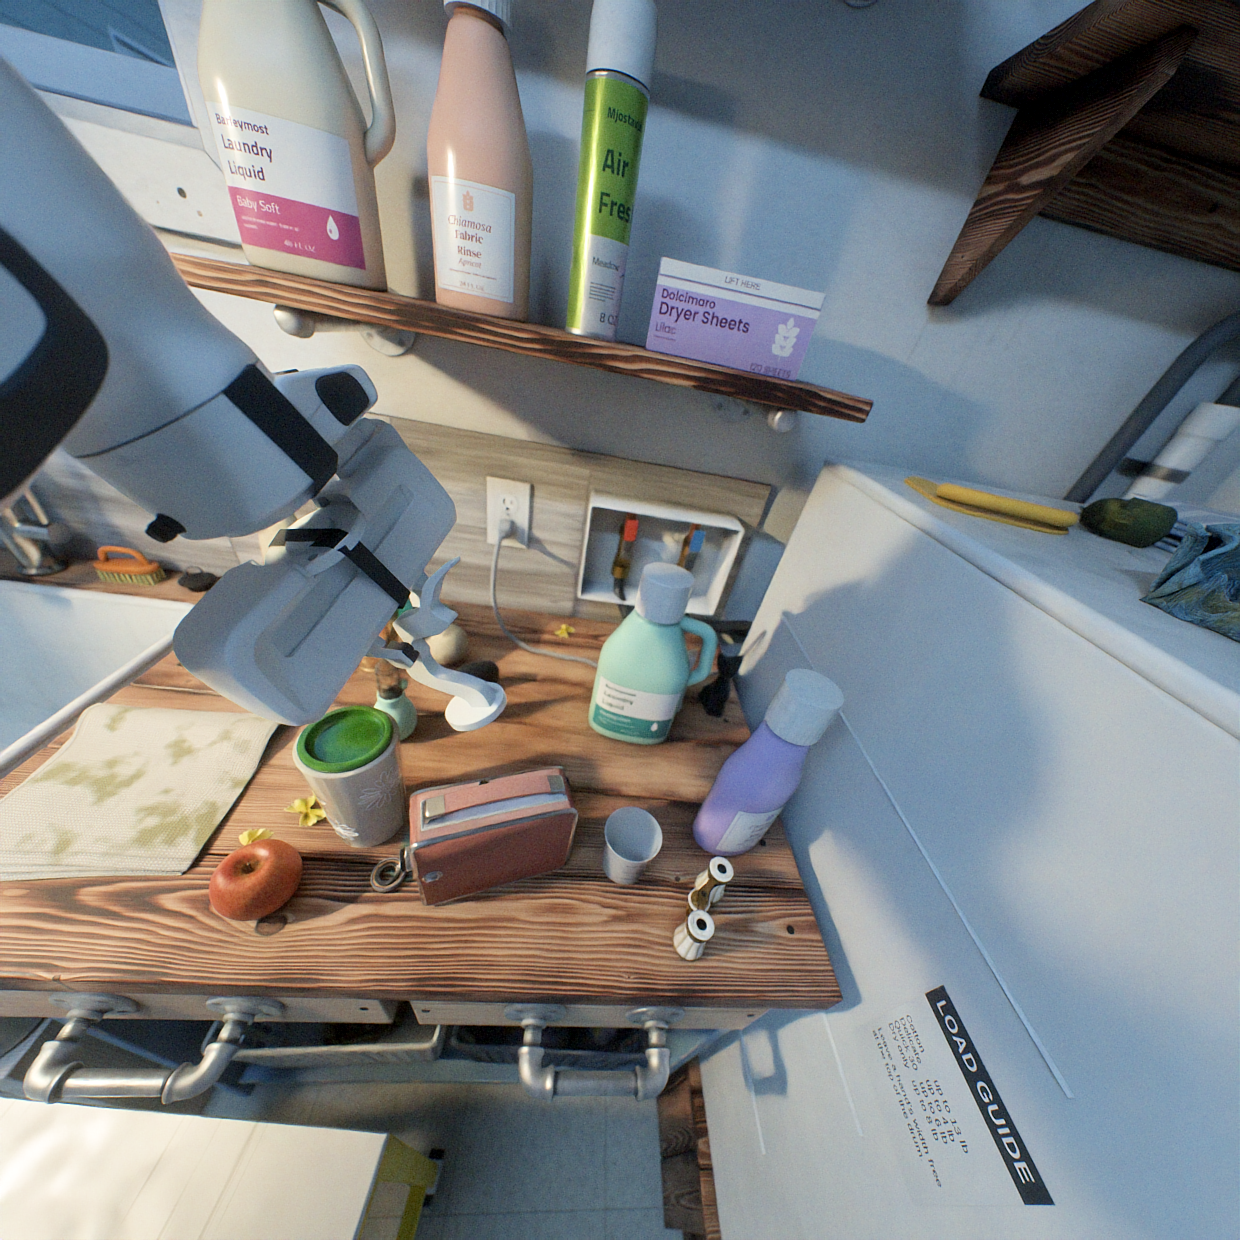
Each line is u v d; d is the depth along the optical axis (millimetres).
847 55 447
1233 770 214
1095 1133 248
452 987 367
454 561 285
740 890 476
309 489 227
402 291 556
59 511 710
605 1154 891
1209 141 457
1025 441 683
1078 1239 249
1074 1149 256
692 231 527
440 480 692
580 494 710
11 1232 347
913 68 453
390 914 401
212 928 371
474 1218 802
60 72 508
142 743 480
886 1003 401
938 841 369
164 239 522
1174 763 235
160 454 175
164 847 407
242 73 345
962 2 429
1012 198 465
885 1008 401
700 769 602
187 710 522
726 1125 664
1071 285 565
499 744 577
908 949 385
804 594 633
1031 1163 275
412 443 658
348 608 268
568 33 436
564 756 580
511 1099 930
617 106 361
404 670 656
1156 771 242
